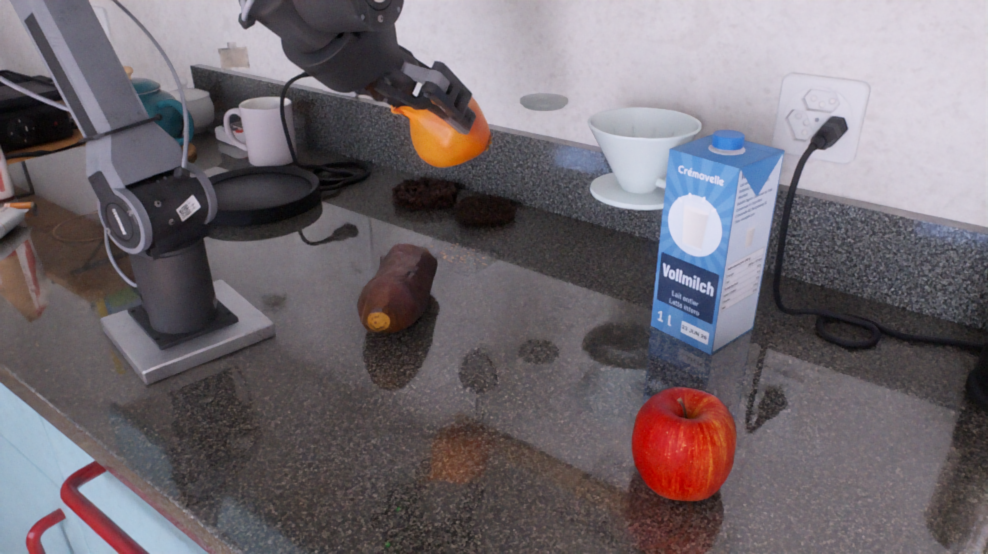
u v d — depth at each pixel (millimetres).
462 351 715
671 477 516
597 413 629
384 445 595
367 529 517
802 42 760
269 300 808
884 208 764
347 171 1158
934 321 756
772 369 684
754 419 620
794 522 519
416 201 1030
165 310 699
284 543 507
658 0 836
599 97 929
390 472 567
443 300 804
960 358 697
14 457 909
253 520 525
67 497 645
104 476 699
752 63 799
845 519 521
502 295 813
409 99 596
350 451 589
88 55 639
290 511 533
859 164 771
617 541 505
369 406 640
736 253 669
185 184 679
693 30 825
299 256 905
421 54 1083
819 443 592
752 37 789
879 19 710
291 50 541
